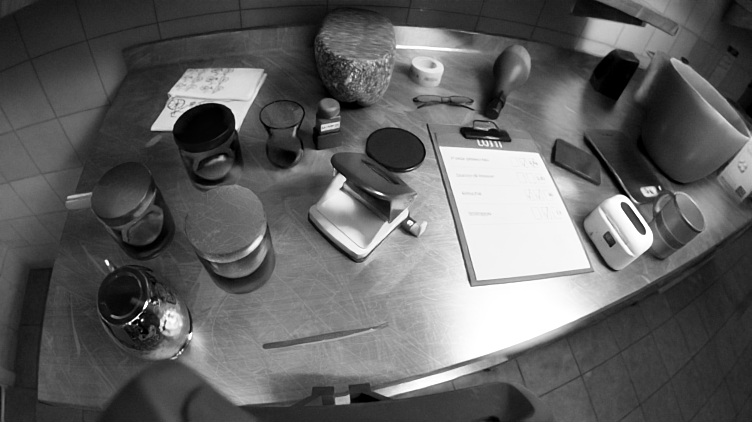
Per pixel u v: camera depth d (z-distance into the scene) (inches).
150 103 22.10
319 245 17.23
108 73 24.51
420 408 6.03
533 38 34.71
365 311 15.47
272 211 18.02
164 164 18.78
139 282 10.45
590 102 32.39
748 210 28.17
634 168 25.23
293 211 18.23
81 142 28.78
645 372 48.78
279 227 17.49
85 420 30.97
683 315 57.63
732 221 25.56
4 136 22.68
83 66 22.65
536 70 34.16
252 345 13.59
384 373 13.80
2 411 24.56
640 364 49.83
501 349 15.18
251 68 24.88
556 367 48.94
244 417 2.52
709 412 42.33
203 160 19.43
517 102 28.79
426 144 23.09
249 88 23.24
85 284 13.19
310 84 25.57
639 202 22.50
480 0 29.76
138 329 9.71
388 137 22.43
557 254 18.83
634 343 52.67
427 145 23.05
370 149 21.49
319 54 20.44
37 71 20.22
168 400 1.99
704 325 56.38
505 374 47.66
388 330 15.06
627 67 30.99
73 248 14.13
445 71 29.88
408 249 17.87
